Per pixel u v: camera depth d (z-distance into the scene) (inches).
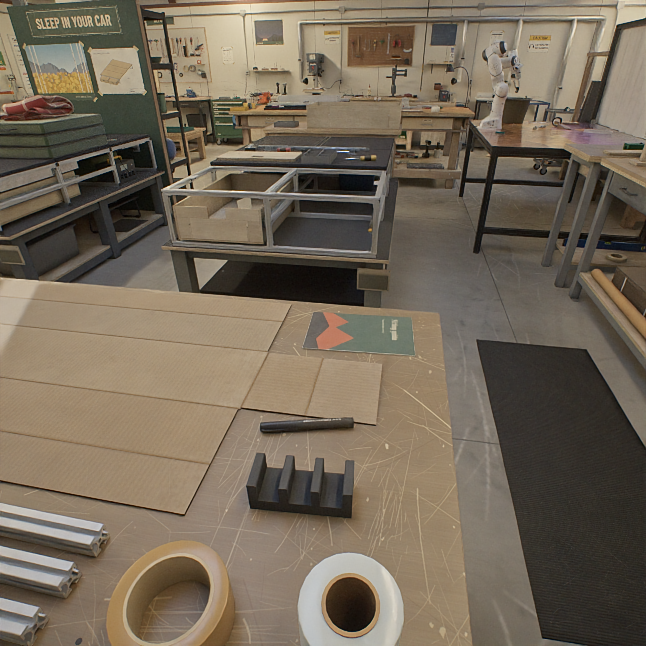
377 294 87.23
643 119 134.12
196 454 22.69
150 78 142.23
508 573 50.07
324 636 11.27
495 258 133.44
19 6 136.67
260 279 107.78
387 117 135.47
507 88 144.23
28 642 14.94
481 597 47.80
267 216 82.05
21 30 140.58
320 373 28.69
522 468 63.20
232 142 351.47
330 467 22.10
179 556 16.19
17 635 14.56
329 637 11.25
